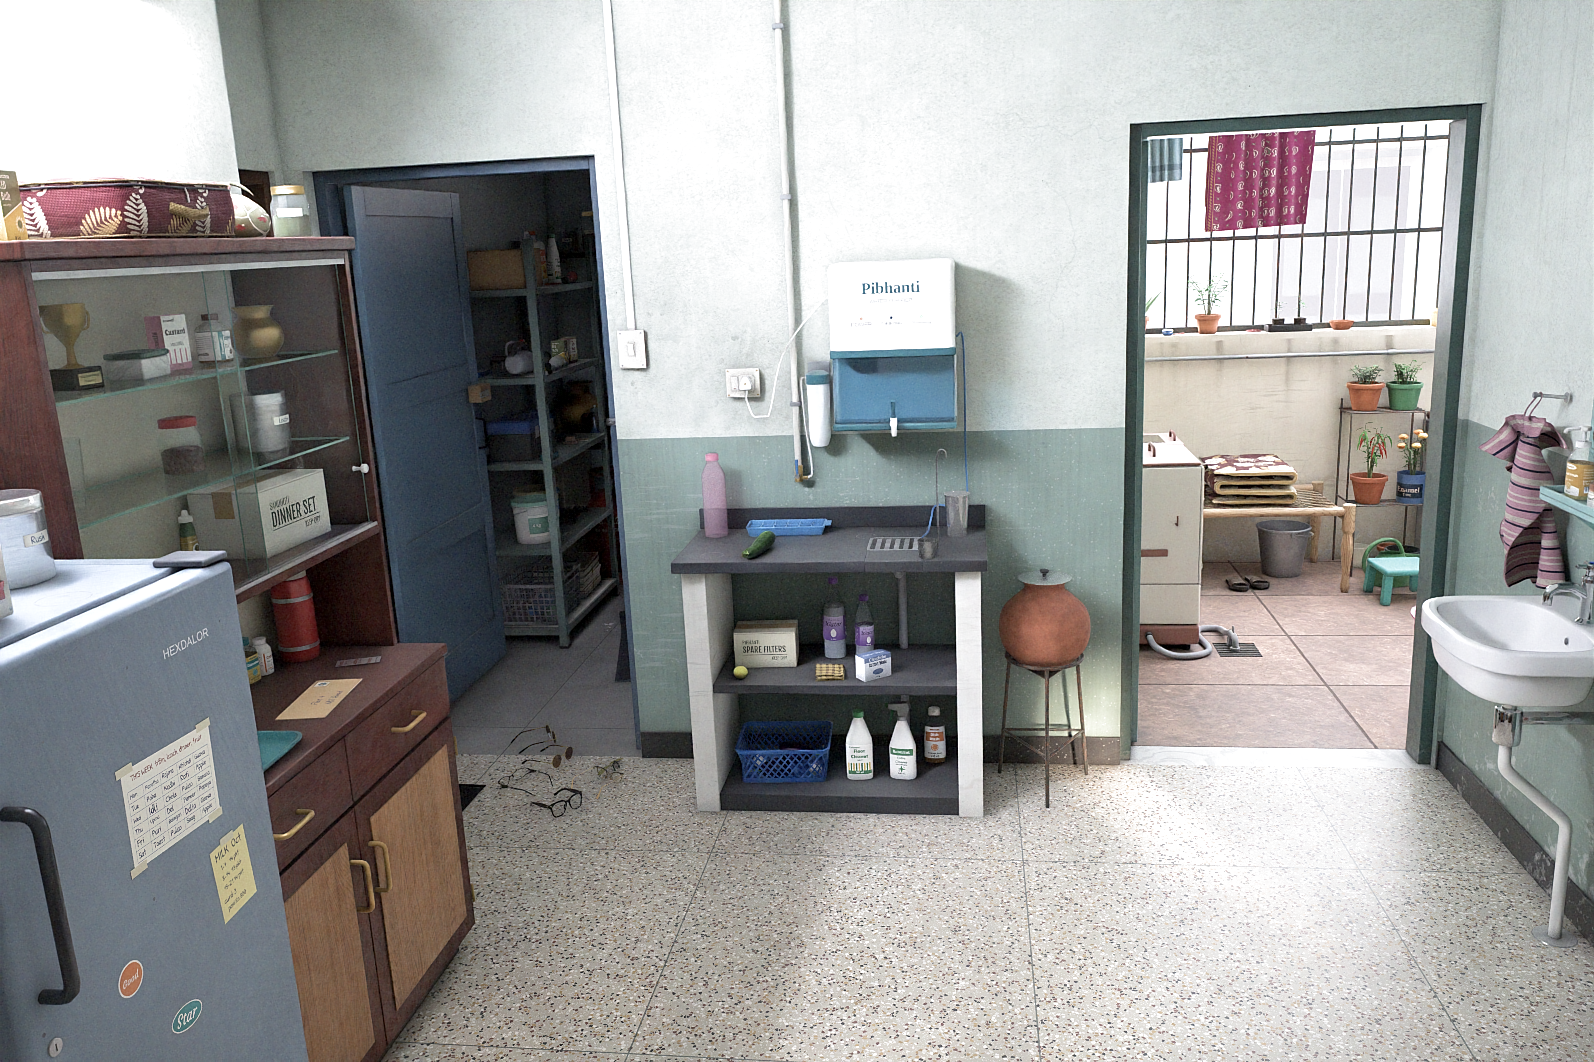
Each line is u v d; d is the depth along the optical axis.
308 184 4.043
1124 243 3.711
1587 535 2.991
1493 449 3.133
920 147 3.726
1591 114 2.945
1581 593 2.810
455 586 4.975
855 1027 2.798
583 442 5.891
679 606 4.181
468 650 5.076
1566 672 2.642
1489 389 3.544
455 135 3.911
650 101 3.804
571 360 5.843
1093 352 3.798
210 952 1.783
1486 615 3.048
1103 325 3.775
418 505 4.652
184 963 1.724
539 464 5.361
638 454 4.075
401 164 3.956
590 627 5.836
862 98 3.716
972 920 3.210
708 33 3.733
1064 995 2.879
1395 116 3.557
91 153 2.414
